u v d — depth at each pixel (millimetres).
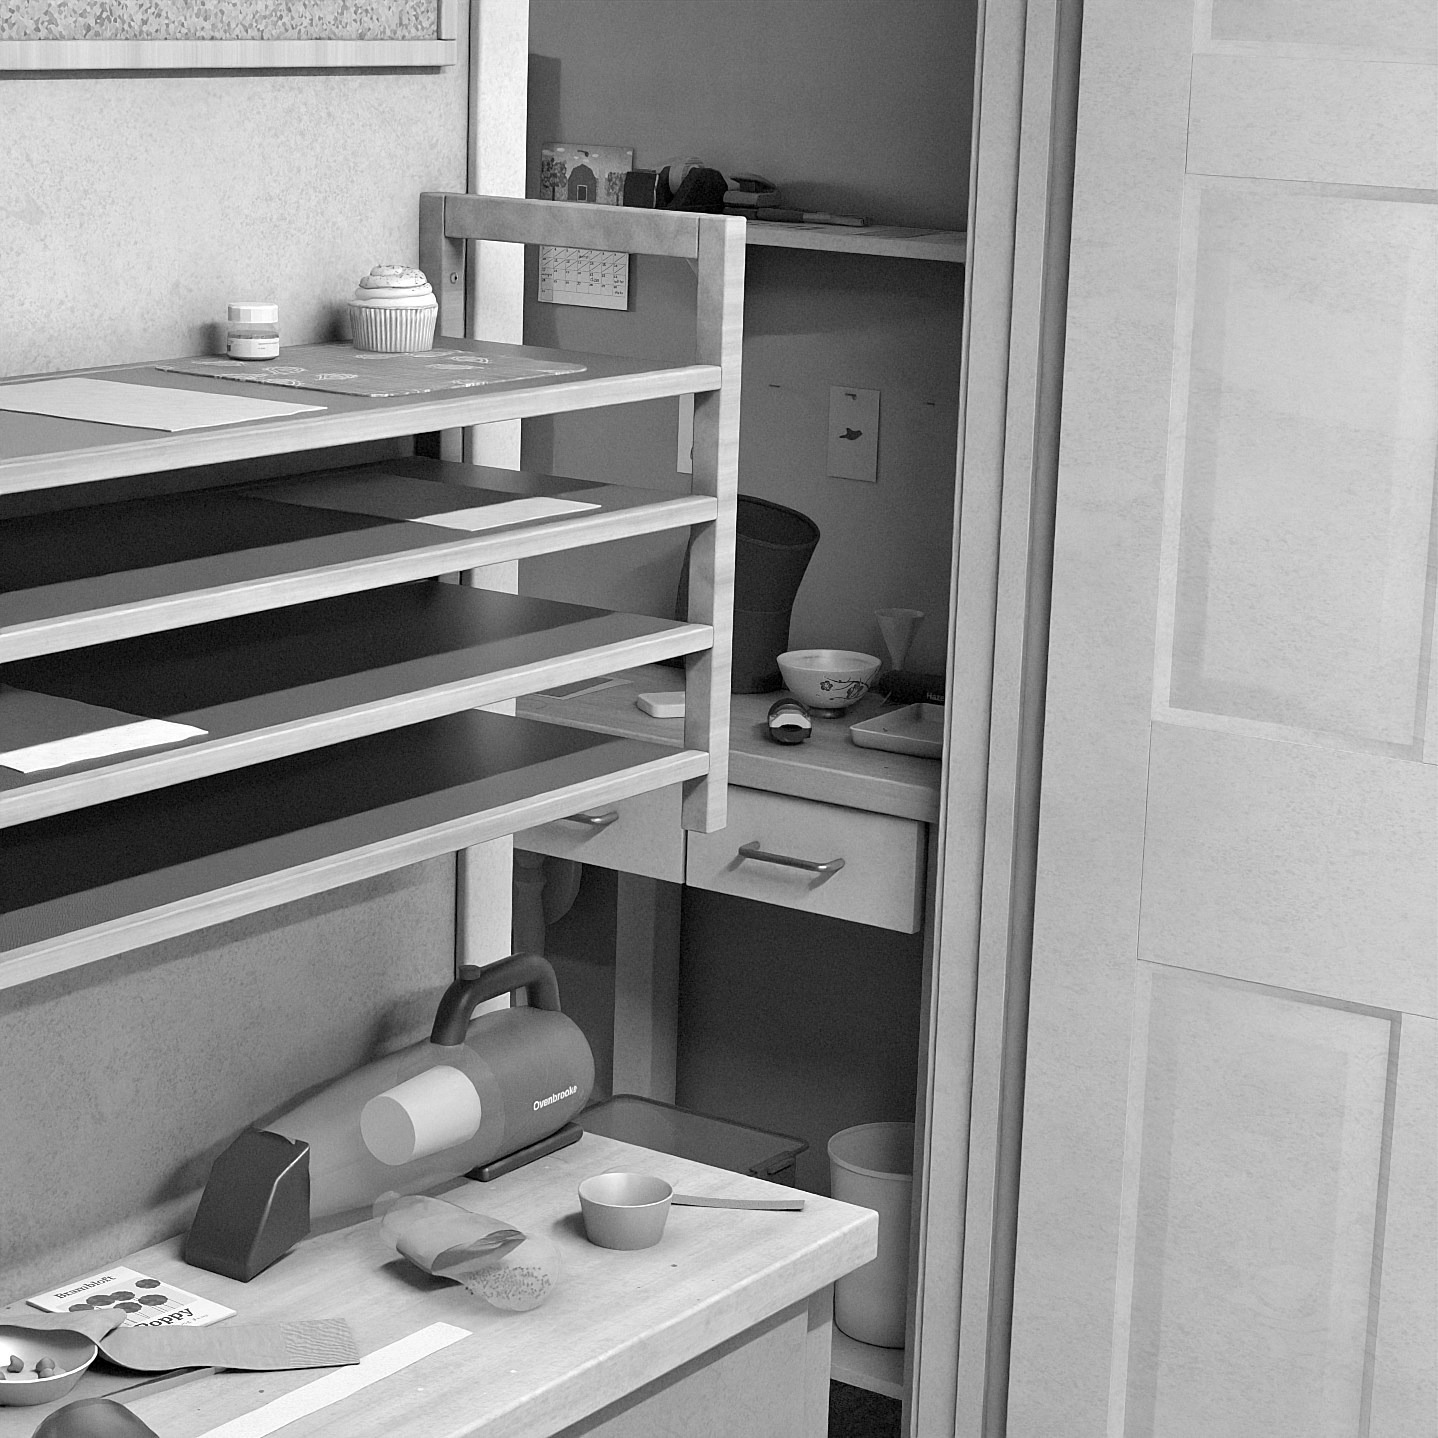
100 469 1822
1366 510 3093
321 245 2344
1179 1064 3296
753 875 3704
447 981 2591
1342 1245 3235
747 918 4279
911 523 4042
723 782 2375
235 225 2270
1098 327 3206
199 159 2232
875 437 4050
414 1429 2056
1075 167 3191
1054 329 3279
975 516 3364
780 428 4128
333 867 2036
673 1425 2278
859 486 4076
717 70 4095
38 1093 2240
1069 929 3334
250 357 2230
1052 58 3220
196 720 2004
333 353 2291
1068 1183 3384
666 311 4197
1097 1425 3414
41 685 2084
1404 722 3115
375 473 2369
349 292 2376
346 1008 2494
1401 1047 3163
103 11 2126
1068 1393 3426
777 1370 2380
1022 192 3262
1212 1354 3330
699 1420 2304
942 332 3975
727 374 2302
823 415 4089
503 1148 2463
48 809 1829
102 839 2078
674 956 4318
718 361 2297
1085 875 3314
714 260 2286
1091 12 3155
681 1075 4381
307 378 2154
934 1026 3501
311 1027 2464
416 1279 2289
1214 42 3102
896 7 3938
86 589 1918
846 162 4012
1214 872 3237
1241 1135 3272
